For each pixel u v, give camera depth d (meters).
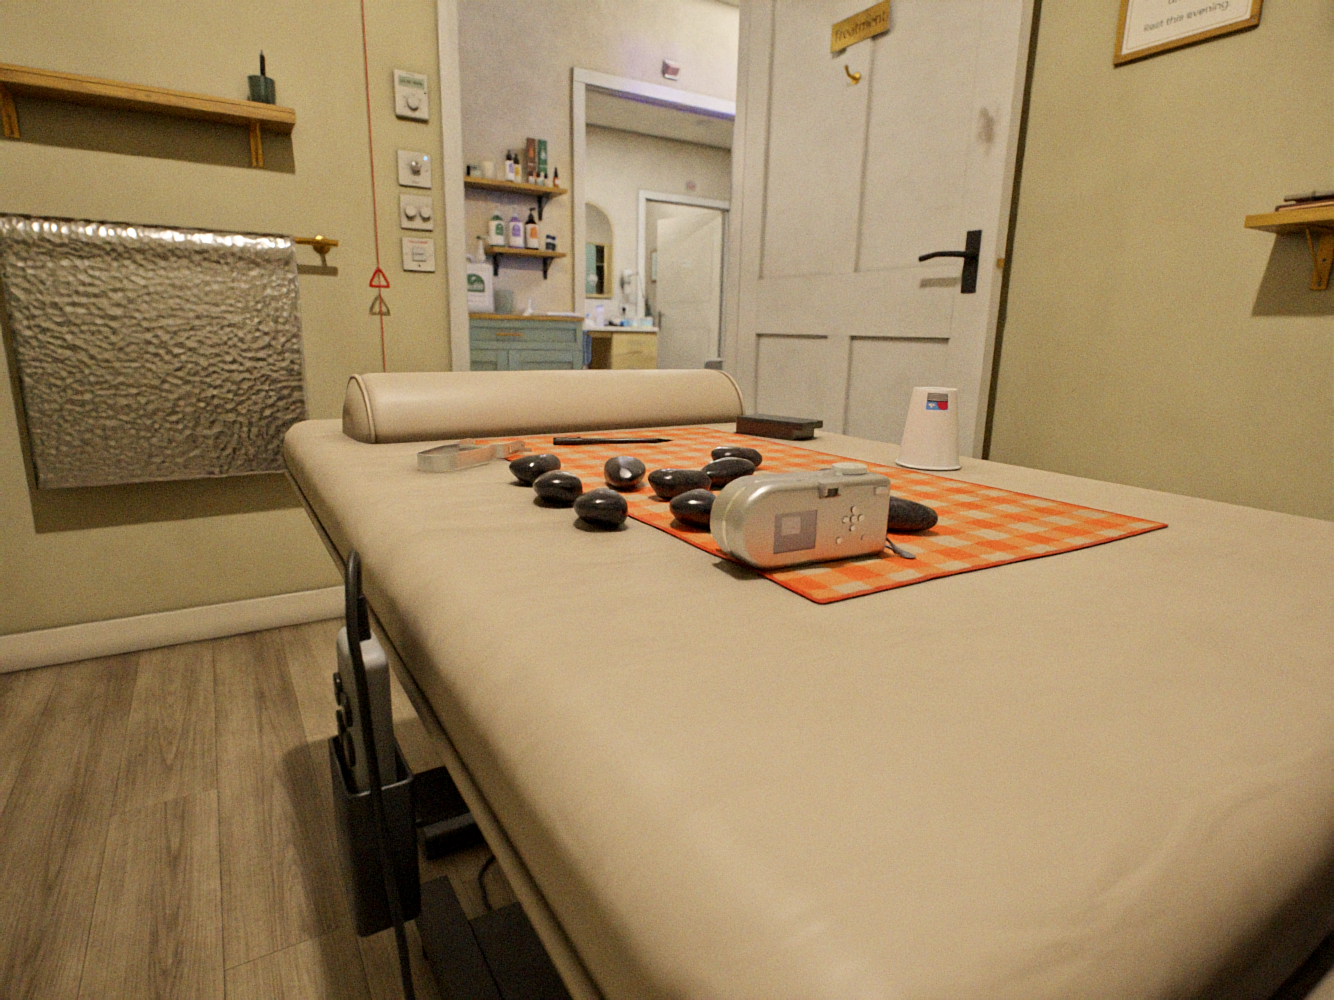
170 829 1.220
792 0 2.290
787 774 0.240
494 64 3.530
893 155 2.020
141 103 1.604
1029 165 1.832
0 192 1.586
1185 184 1.550
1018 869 0.200
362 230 1.966
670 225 8.147
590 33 3.740
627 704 0.283
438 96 1.999
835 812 0.222
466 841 1.187
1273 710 0.290
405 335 2.074
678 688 0.297
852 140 2.121
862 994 0.165
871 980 0.167
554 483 0.584
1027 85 1.818
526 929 0.950
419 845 1.195
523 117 3.648
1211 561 0.486
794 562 0.444
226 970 0.957
